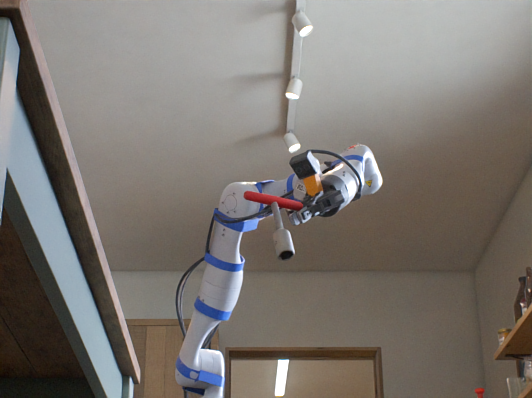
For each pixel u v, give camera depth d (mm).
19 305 1715
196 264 2425
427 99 4775
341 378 8884
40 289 1650
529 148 5206
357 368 8621
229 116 4900
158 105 4805
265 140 5112
